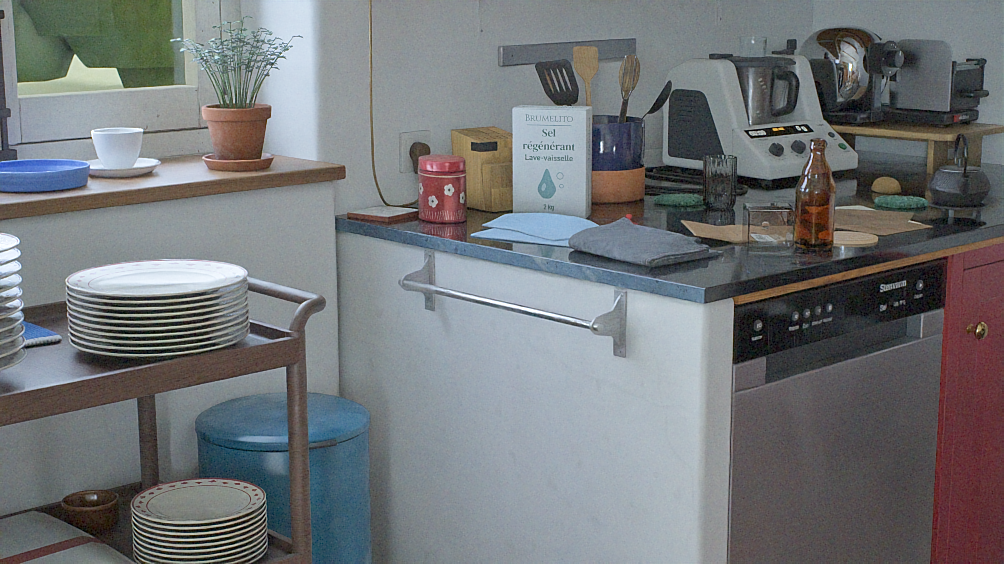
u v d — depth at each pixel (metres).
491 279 2.724
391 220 2.966
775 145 3.431
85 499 2.594
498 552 2.814
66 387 2.071
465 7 3.206
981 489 3.043
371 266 2.968
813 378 2.608
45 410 2.055
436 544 2.942
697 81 3.526
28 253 2.557
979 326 2.893
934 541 2.950
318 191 2.931
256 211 2.844
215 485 2.468
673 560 2.501
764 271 2.484
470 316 2.779
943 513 2.955
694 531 2.459
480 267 2.741
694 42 3.748
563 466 2.658
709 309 2.385
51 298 2.596
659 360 2.462
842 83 3.679
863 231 2.830
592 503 2.619
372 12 3.035
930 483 2.908
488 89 3.285
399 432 2.977
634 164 3.176
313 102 2.983
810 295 2.564
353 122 3.040
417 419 2.931
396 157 3.131
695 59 3.534
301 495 2.362
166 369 2.170
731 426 2.481
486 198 3.067
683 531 2.476
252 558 2.374
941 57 3.619
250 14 3.092
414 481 2.964
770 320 2.501
